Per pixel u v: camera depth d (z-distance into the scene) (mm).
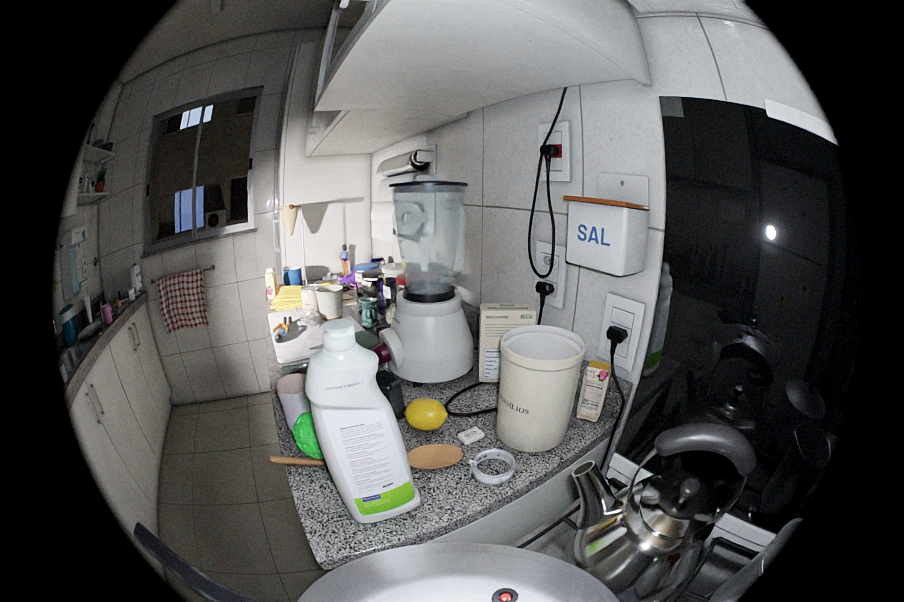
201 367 1645
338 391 263
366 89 501
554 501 474
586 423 514
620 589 159
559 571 144
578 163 536
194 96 1114
